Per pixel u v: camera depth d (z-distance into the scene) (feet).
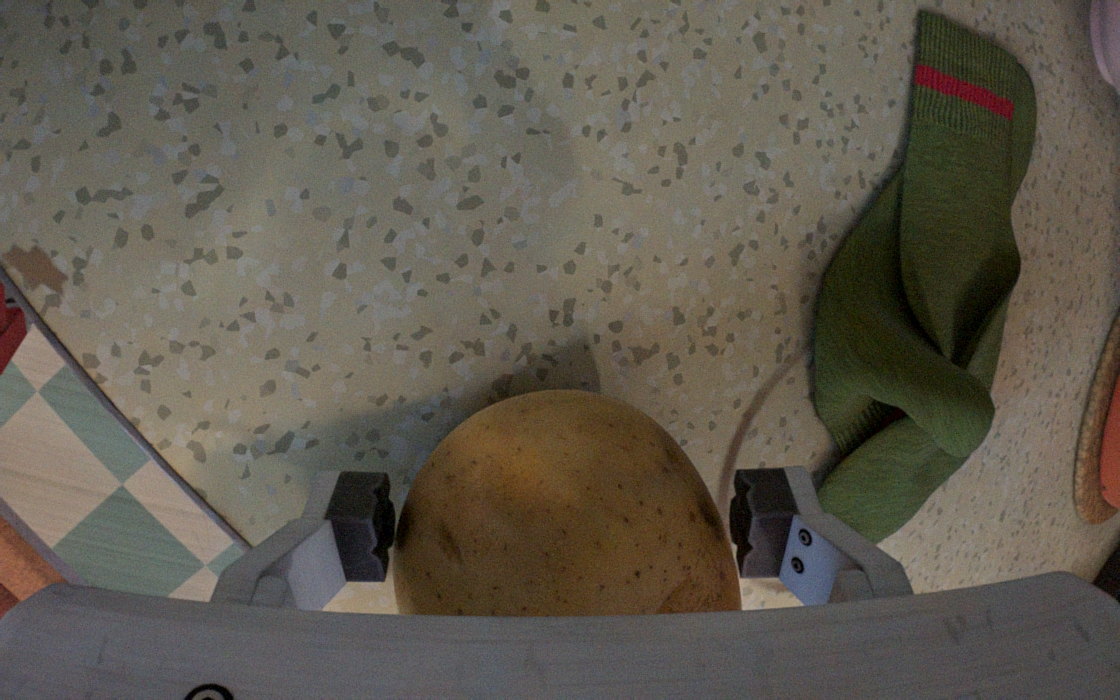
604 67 0.571
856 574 0.428
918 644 0.349
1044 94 0.801
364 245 0.541
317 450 0.571
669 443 0.525
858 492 0.811
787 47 0.630
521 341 0.613
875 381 0.684
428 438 0.605
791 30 0.627
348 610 0.622
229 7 0.453
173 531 3.467
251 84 0.476
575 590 0.468
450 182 0.552
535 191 0.580
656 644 0.363
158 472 3.360
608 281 0.628
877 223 0.719
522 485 0.480
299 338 0.541
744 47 0.614
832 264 0.712
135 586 3.456
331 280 0.539
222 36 0.458
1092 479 1.115
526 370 0.622
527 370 0.622
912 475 0.825
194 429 0.528
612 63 0.573
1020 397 0.943
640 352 0.660
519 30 0.537
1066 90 0.822
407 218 0.547
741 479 0.518
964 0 0.703
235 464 0.548
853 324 0.699
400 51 0.509
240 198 0.496
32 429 3.045
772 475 0.518
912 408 0.681
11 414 2.982
